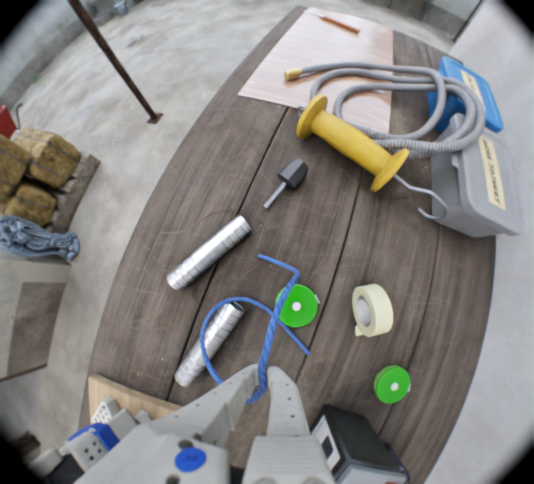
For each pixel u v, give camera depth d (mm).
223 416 59
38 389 867
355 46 317
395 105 275
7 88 1564
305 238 226
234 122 268
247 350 200
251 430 177
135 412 167
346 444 118
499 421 111
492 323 184
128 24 2047
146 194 1196
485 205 155
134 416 166
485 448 105
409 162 247
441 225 225
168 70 1524
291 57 304
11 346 647
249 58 310
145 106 1192
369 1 1970
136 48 1733
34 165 815
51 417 815
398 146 194
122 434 119
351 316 205
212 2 2005
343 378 189
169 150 1269
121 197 1201
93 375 183
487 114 188
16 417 768
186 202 241
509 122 204
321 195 238
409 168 245
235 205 238
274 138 259
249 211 235
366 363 192
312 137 258
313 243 225
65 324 1002
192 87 1427
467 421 148
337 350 197
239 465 164
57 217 1042
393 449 161
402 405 176
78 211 1195
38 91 1811
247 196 240
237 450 170
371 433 142
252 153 254
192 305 212
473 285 204
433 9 1612
